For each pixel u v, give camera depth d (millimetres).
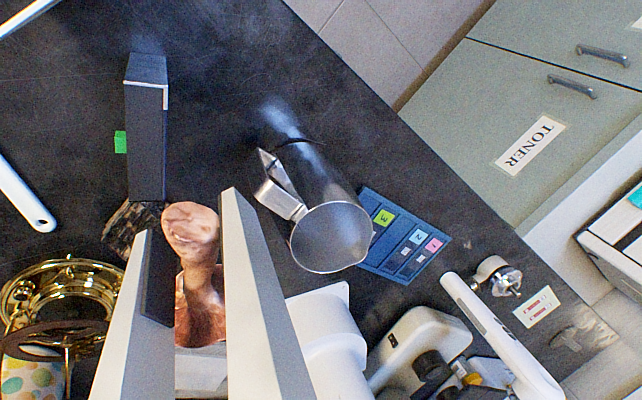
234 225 110
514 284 601
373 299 588
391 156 439
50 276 351
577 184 803
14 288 345
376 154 430
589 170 797
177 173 362
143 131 253
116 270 372
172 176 362
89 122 311
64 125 306
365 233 341
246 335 85
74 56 282
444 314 657
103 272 368
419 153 451
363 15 1191
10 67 273
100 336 412
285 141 382
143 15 282
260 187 291
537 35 1050
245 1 300
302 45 334
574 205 834
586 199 837
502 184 936
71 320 320
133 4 277
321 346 474
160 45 297
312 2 1120
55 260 346
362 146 417
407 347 608
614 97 833
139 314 107
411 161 454
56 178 327
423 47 1323
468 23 1330
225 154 368
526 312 800
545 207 830
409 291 609
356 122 397
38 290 354
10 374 375
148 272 115
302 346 465
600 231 855
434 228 530
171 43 299
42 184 326
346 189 323
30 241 351
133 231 341
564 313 876
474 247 601
